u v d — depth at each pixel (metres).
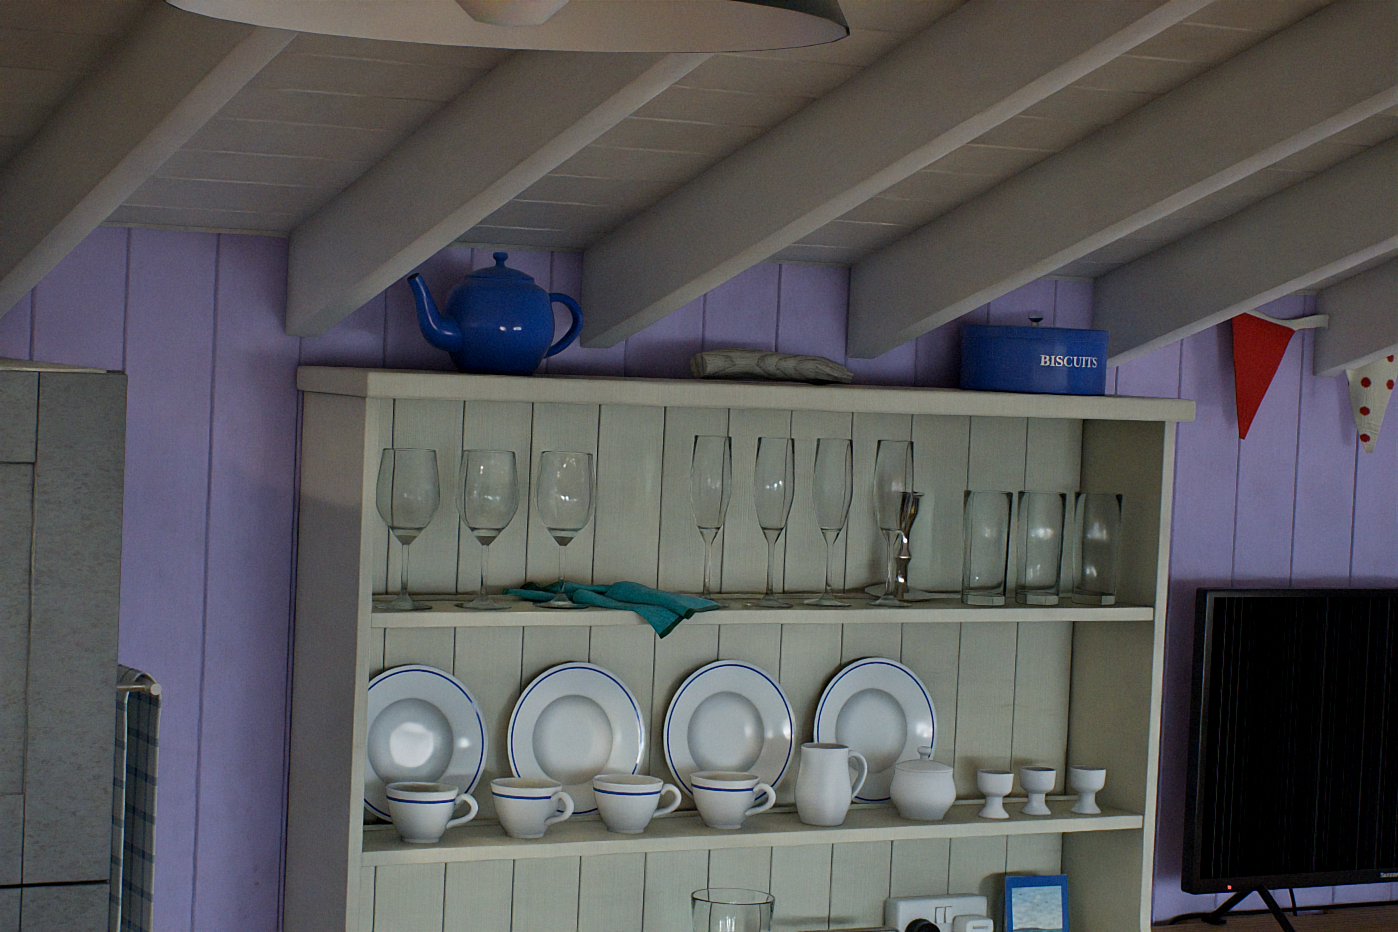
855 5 3.129
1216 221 4.068
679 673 3.993
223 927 3.739
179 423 3.674
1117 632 4.203
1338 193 3.852
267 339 3.721
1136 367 4.349
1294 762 4.338
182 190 3.521
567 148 3.115
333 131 3.364
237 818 3.739
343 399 3.622
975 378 4.067
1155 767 4.145
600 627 3.933
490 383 3.603
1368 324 4.397
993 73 3.106
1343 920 4.483
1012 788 4.258
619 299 3.827
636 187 3.674
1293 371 4.487
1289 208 3.936
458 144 3.288
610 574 3.935
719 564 4.012
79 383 3.000
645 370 3.972
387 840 3.684
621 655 3.950
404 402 3.783
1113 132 3.597
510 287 3.680
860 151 3.329
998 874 4.255
